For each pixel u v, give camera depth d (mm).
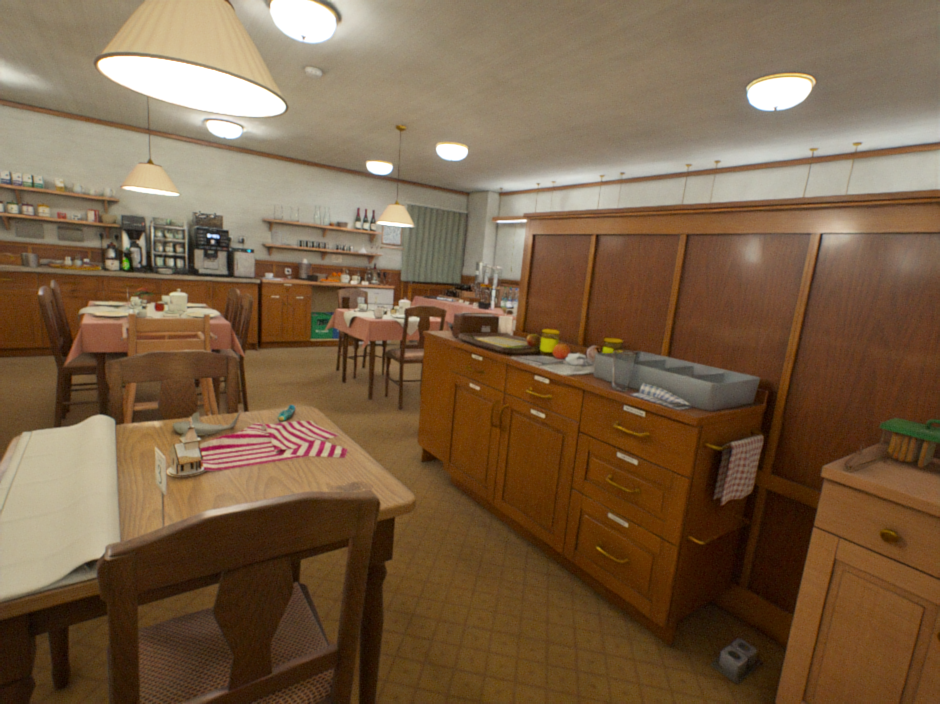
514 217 7118
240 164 6242
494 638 1748
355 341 5137
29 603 754
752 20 2249
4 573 788
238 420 1563
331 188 6951
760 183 4774
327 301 7201
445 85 3375
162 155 5766
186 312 3775
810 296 1741
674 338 2167
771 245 1837
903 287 1539
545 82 3168
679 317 2145
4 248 5155
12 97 4807
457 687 1535
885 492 1219
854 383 1647
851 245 1641
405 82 3387
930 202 1460
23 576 783
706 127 3802
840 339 1674
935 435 1335
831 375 1699
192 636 1046
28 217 5074
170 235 5610
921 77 2693
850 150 4109
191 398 1691
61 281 4976
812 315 1738
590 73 2970
